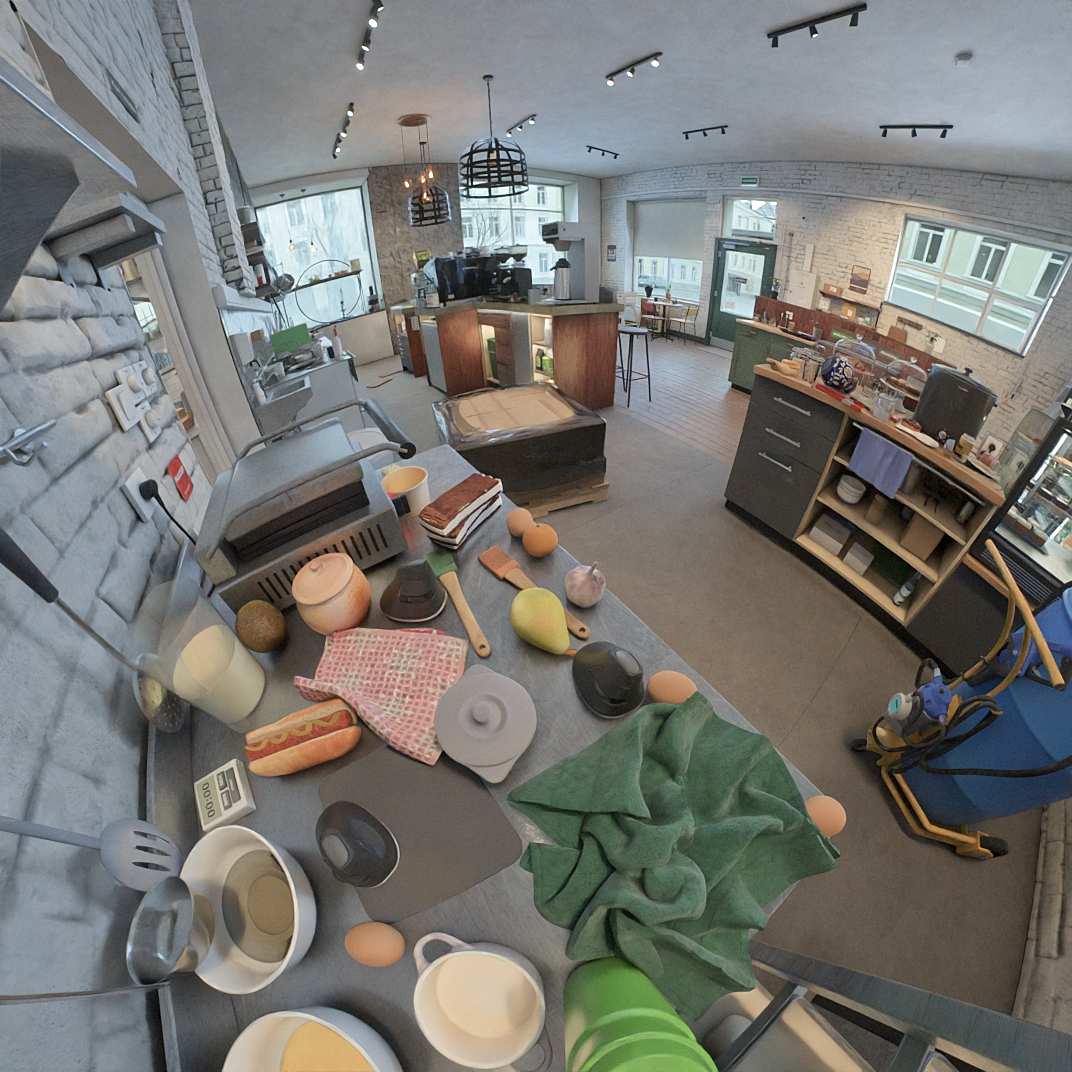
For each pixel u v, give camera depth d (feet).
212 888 0.574
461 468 2.473
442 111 7.325
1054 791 0.977
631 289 23.036
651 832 0.731
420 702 1.229
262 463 1.573
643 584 5.553
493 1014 0.494
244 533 1.265
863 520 4.509
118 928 0.311
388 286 16.721
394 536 1.695
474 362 11.947
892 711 2.593
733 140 8.608
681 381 13.238
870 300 10.365
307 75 3.644
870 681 3.908
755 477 5.834
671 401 11.390
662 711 1.103
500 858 0.863
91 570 0.829
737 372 12.306
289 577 1.447
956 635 3.246
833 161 7.511
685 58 4.175
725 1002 0.729
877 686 3.826
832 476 5.134
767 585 5.404
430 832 0.914
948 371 2.615
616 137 10.404
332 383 6.921
